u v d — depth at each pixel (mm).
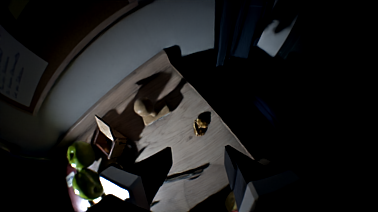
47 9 52
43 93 108
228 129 153
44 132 161
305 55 241
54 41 84
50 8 54
